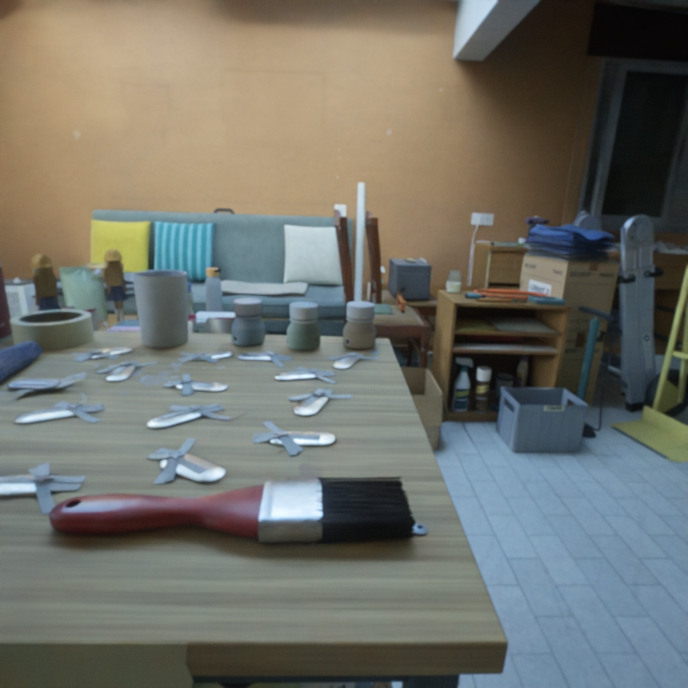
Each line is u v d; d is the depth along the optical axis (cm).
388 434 41.3
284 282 322.1
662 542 139.8
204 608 22.5
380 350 66.4
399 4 306.4
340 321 277.4
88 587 23.5
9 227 340.5
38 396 46.3
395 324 219.7
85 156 327.9
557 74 321.9
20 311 269.0
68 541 26.6
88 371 53.8
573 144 336.0
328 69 316.7
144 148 327.7
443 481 34.3
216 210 330.4
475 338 219.2
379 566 25.7
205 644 20.8
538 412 185.3
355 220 347.4
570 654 102.4
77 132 323.1
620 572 127.1
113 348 62.7
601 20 304.5
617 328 234.4
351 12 306.9
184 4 302.4
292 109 323.4
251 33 308.7
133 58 310.8
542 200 347.2
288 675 21.5
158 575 24.5
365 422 43.5
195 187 336.7
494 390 259.1
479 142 333.7
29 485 31.1
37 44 306.4
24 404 44.4
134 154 328.7
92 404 45.0
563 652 102.8
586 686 95.4
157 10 302.9
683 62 321.6
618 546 137.4
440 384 221.0
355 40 311.9
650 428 216.9
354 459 36.9
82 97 316.7
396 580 24.8
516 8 236.3
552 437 189.2
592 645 104.8
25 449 36.3
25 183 331.9
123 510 27.3
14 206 336.3
